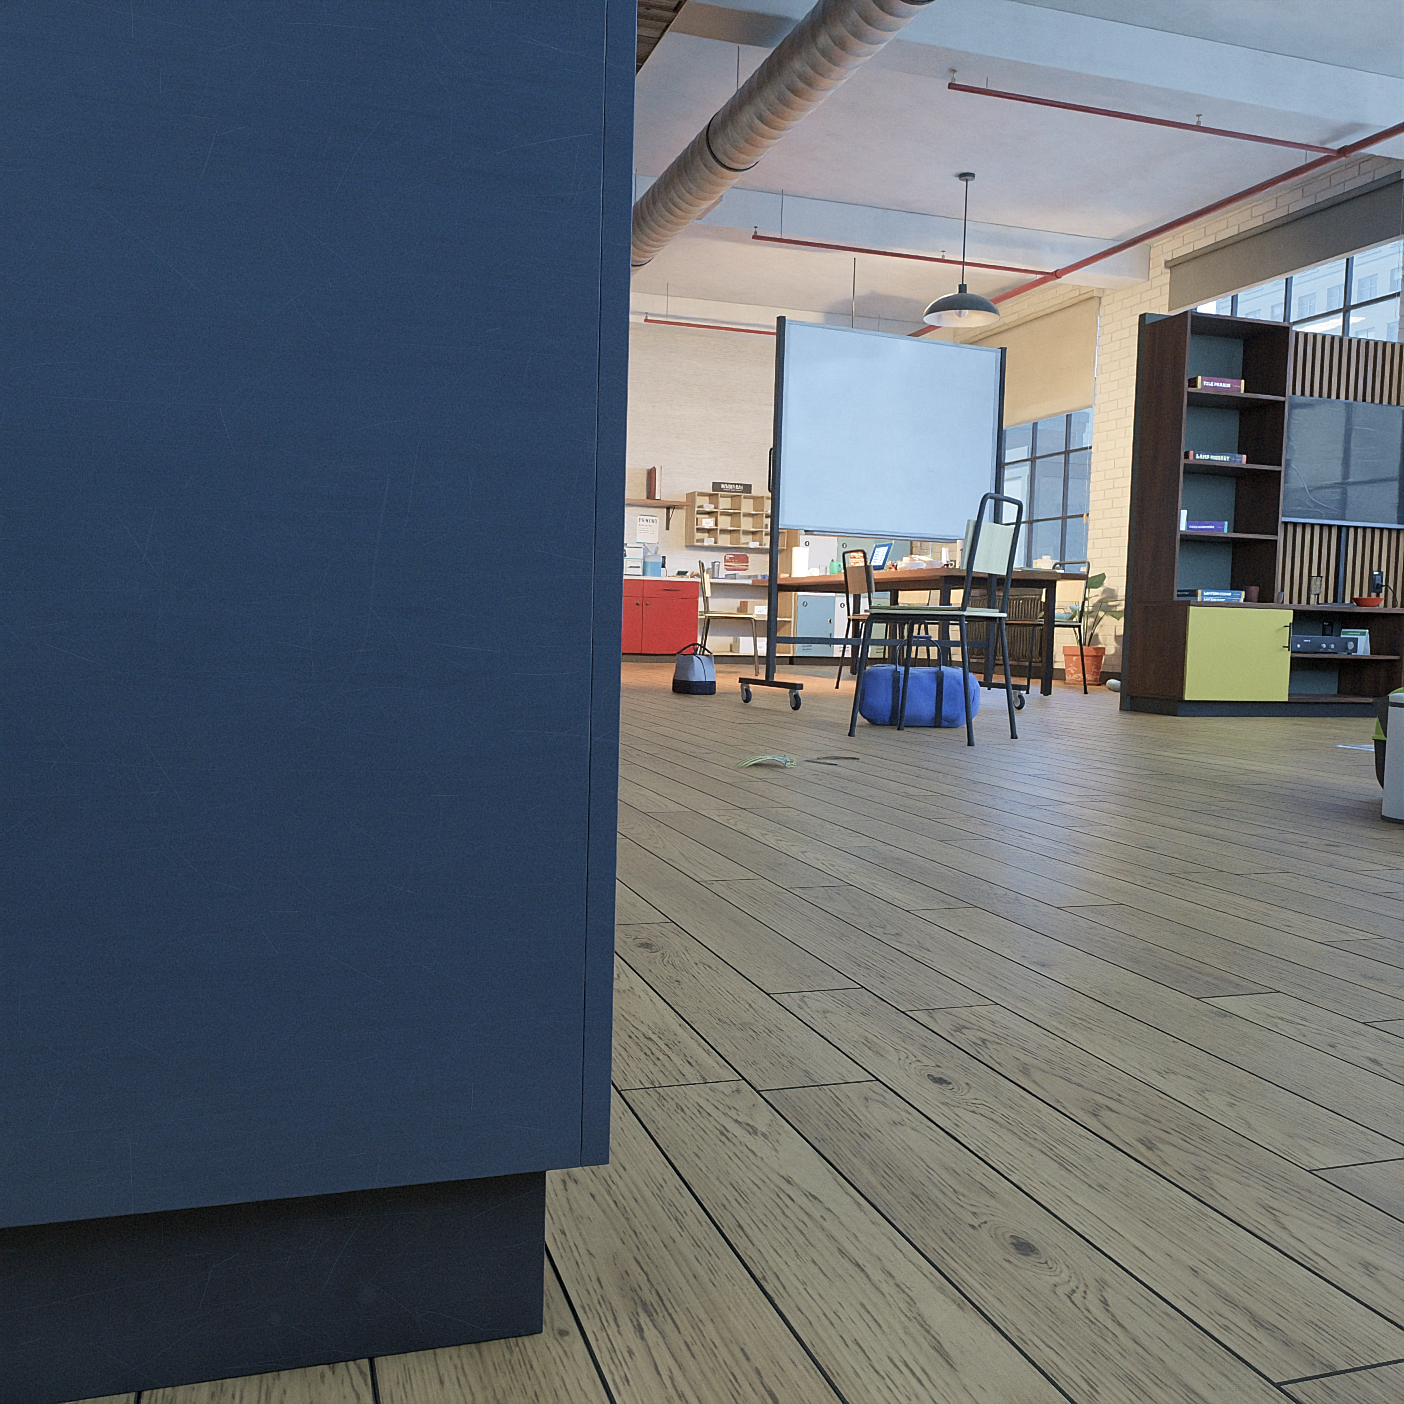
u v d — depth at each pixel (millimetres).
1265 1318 753
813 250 9069
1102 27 6078
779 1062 1170
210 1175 636
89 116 587
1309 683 7004
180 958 625
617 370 670
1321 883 2100
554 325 658
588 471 669
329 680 637
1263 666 6362
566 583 670
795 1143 988
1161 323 6412
